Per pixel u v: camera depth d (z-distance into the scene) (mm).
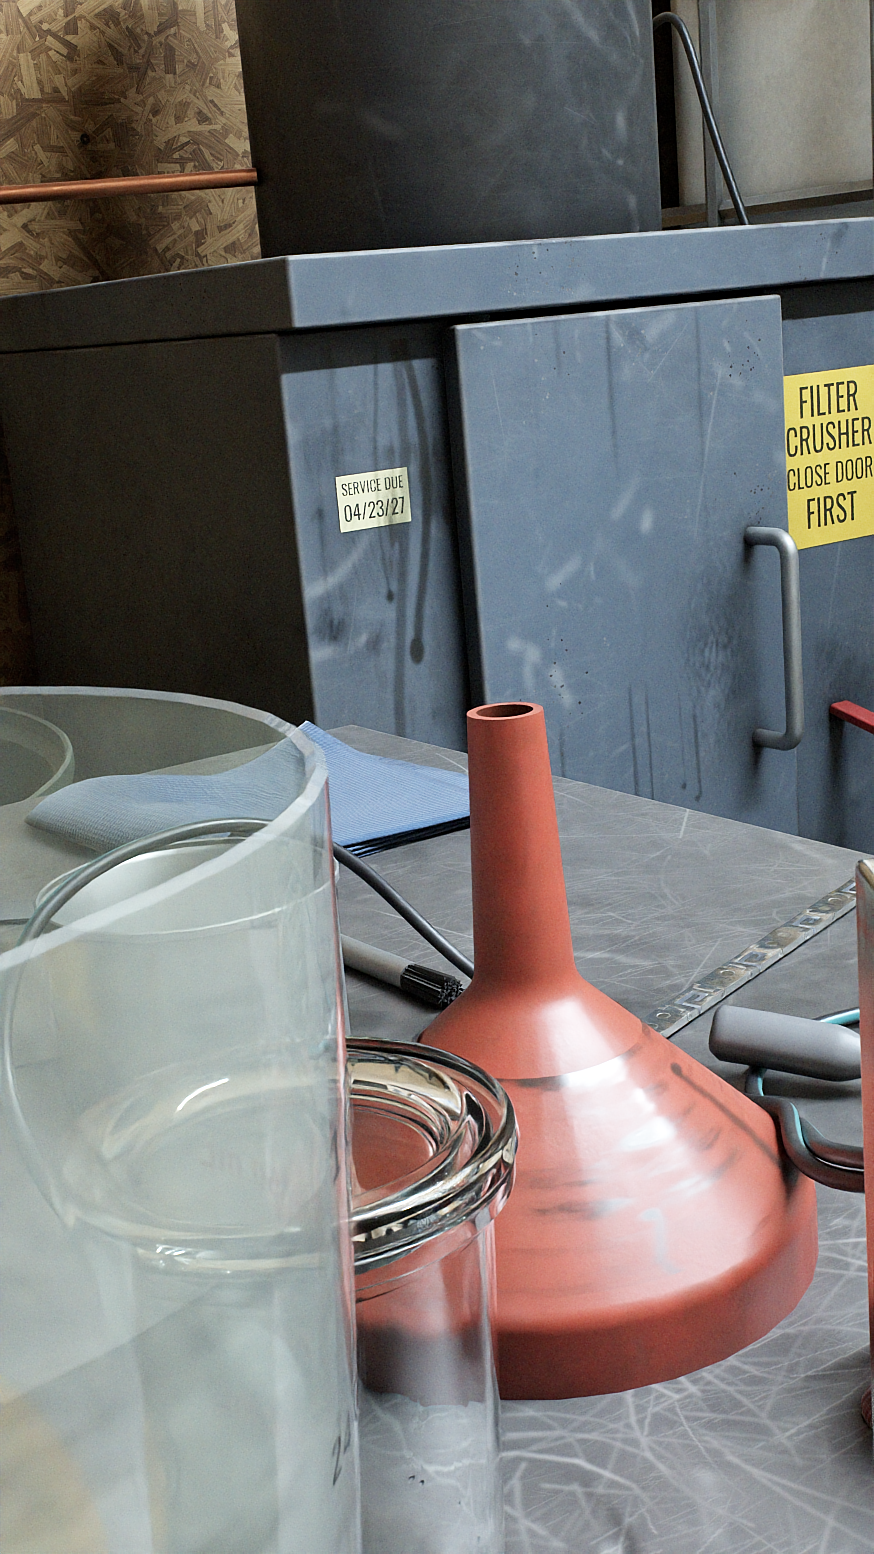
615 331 1124
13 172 1375
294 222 1177
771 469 1219
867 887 176
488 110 1113
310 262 995
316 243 1167
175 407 1127
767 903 616
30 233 1390
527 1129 366
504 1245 355
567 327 1103
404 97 1113
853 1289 378
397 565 1082
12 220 1380
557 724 1147
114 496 1226
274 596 1075
